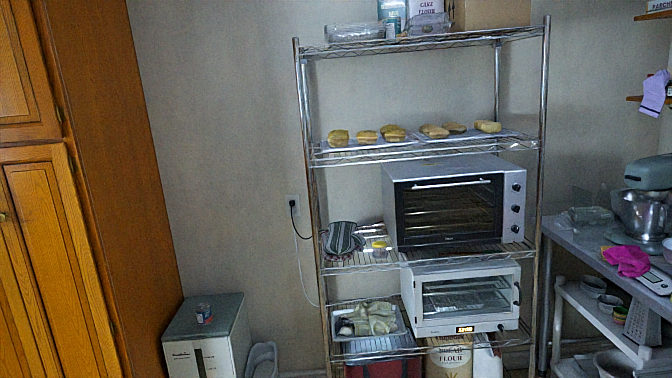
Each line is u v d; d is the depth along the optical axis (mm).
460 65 1922
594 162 2055
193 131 1969
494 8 1488
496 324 1792
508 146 2024
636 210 1605
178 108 1940
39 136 1337
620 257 1511
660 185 1567
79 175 1392
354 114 1967
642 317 1556
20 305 1486
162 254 1967
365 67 1914
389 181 1712
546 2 1862
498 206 1646
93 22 1541
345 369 1898
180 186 2035
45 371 1566
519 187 1614
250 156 2006
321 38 1877
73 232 1422
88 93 1468
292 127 1975
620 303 1793
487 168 1682
